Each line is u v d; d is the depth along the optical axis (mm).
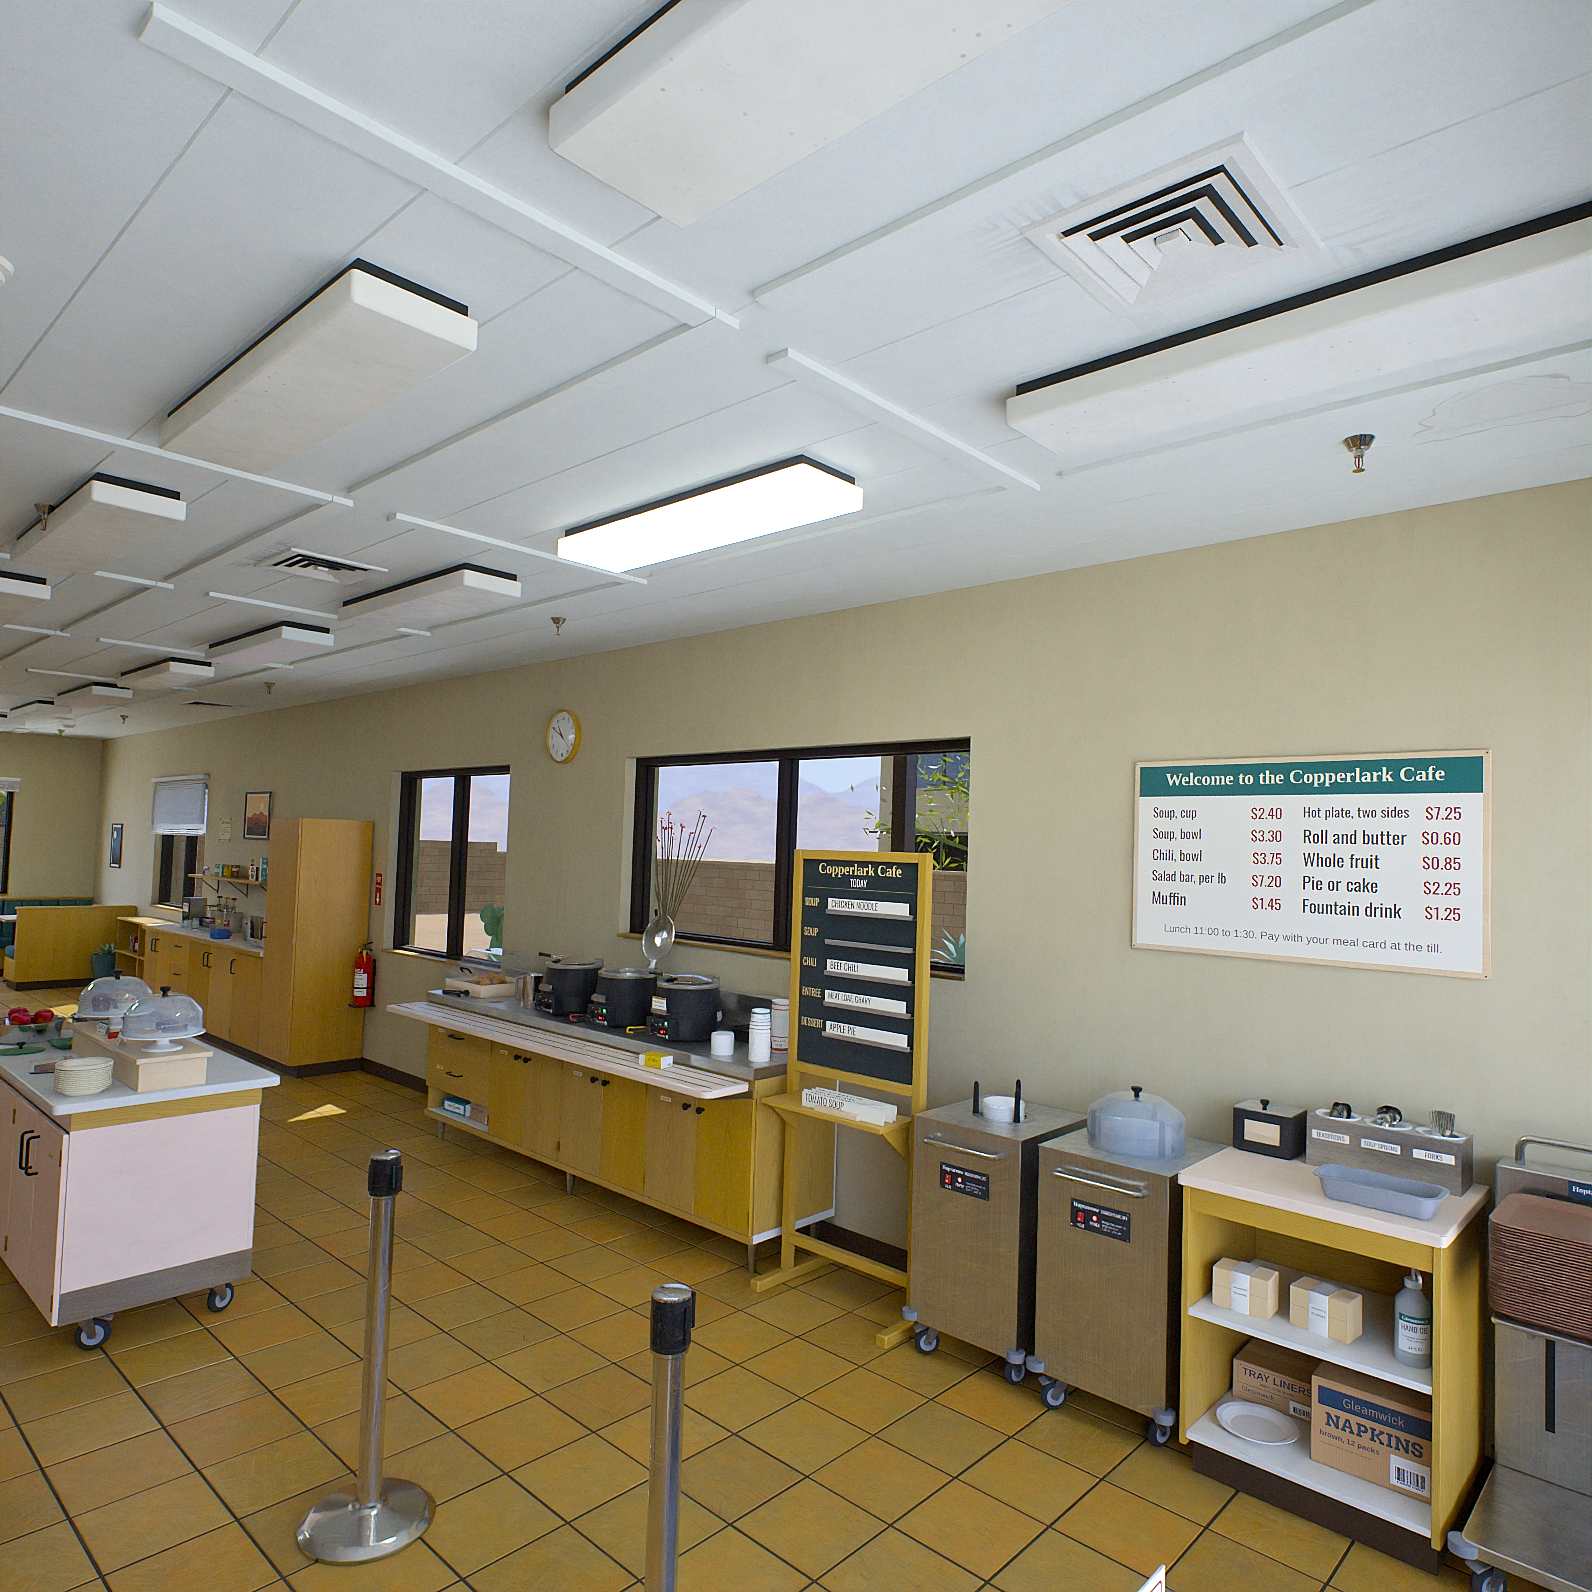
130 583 4859
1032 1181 3605
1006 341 2355
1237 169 1736
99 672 7809
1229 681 3733
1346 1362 2824
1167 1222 3193
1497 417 2667
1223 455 2972
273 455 2935
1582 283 1873
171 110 1687
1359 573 3460
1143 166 1748
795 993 4487
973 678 4479
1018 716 4318
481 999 6112
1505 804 3149
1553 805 3068
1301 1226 2919
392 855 8106
